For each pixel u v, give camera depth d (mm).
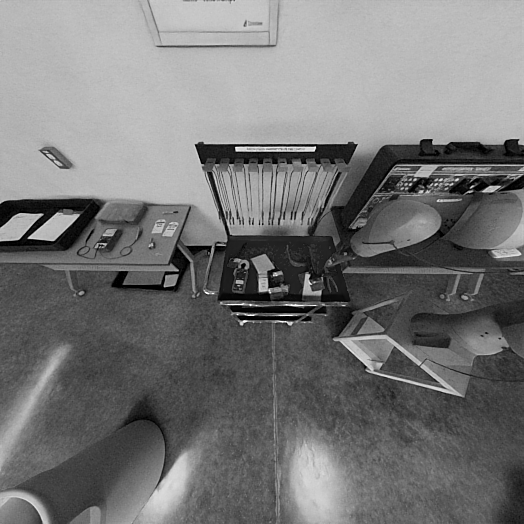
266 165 537
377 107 760
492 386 1232
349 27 570
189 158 981
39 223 1135
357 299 1604
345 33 581
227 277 865
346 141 888
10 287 1693
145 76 681
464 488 973
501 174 719
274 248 967
